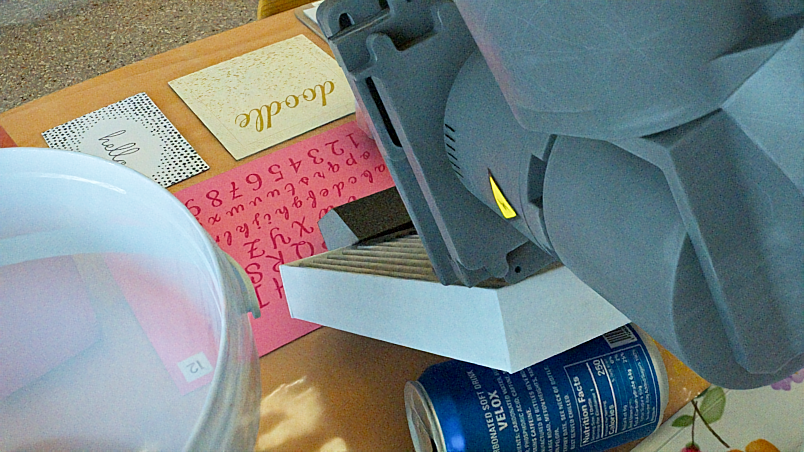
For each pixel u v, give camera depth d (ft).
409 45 0.696
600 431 1.224
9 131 1.981
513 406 1.183
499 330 0.906
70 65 6.810
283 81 2.128
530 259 0.841
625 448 1.357
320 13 0.736
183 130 1.982
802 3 0.364
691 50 0.370
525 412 1.184
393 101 0.703
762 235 0.434
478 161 0.670
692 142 0.392
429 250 0.863
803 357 0.512
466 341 0.972
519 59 0.408
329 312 1.298
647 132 0.400
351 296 1.214
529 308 0.916
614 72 0.383
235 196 1.799
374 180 1.845
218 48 2.263
